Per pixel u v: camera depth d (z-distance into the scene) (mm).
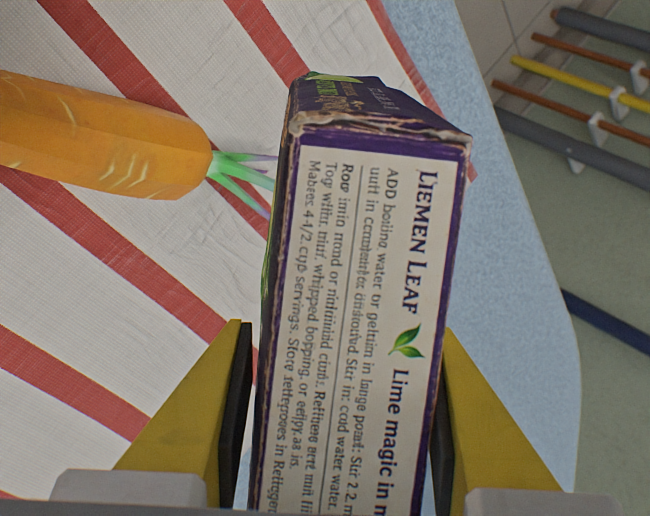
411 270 141
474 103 451
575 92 2003
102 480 120
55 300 324
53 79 293
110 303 341
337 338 143
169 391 377
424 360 143
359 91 174
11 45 280
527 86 2056
